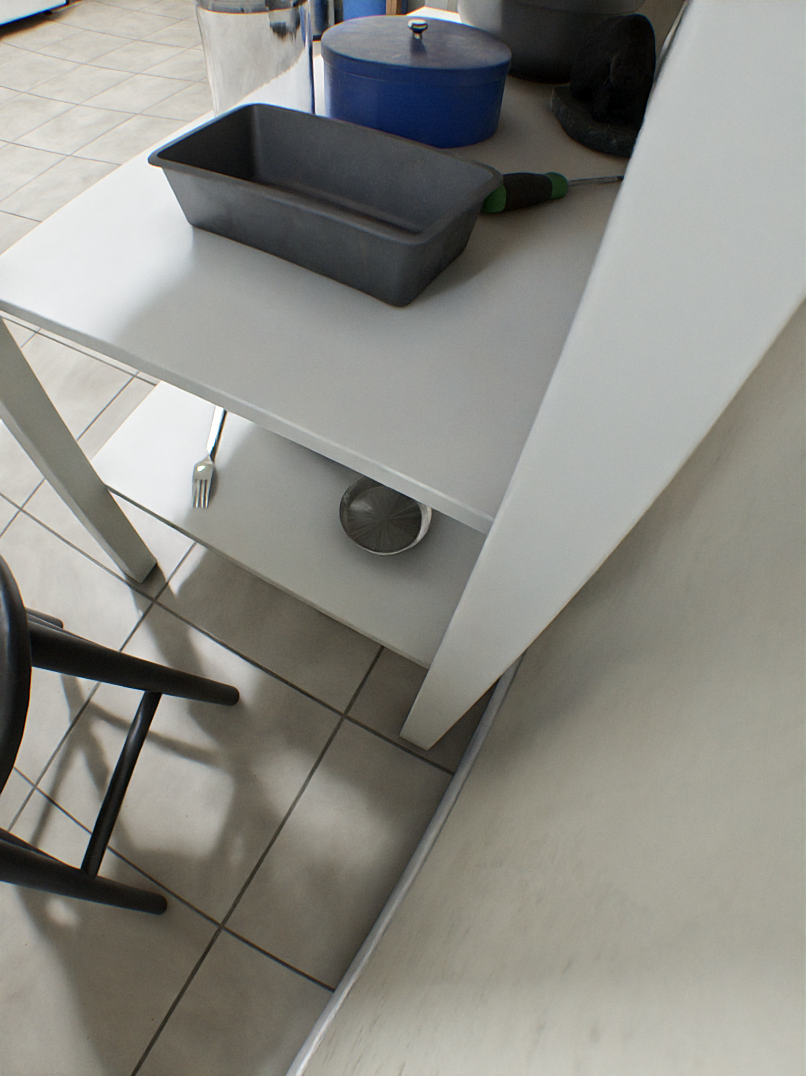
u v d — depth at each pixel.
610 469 0.163
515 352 0.359
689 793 0.155
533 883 0.245
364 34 0.451
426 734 0.642
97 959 0.588
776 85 0.067
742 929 0.097
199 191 0.364
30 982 0.568
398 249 0.317
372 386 0.340
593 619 0.425
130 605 0.814
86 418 0.967
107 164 1.421
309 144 0.403
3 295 0.381
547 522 0.201
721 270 0.096
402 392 0.339
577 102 0.529
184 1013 0.568
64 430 0.544
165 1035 0.554
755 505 0.205
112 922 0.613
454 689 0.432
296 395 0.335
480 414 0.334
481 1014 0.199
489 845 0.371
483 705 0.772
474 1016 0.204
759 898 0.097
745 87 0.069
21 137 1.540
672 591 0.270
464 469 0.316
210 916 0.630
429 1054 0.220
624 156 0.517
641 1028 0.108
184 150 0.372
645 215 0.096
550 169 0.486
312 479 0.662
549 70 0.581
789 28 0.063
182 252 0.399
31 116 1.618
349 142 0.385
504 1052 0.160
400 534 0.621
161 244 0.405
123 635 0.793
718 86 0.071
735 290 0.097
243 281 0.382
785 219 0.080
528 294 0.387
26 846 0.512
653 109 0.079
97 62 1.860
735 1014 0.087
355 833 0.690
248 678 0.776
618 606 0.367
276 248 0.382
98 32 2.036
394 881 0.664
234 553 0.617
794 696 0.124
